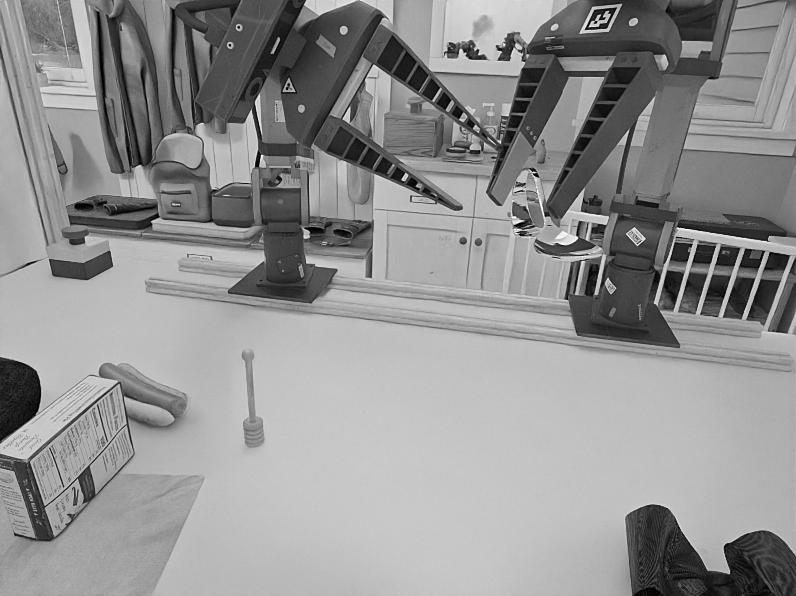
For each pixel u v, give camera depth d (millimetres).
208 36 357
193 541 440
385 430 580
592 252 339
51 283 888
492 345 762
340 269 2272
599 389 671
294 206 806
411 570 424
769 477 539
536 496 502
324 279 887
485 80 2308
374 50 375
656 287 2334
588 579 424
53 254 895
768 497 514
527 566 432
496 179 399
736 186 2320
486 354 738
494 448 561
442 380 674
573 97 2280
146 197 2778
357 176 2468
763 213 2347
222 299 852
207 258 2350
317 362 700
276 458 533
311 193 2627
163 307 826
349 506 481
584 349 763
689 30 638
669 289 2437
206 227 2307
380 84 2363
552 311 861
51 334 736
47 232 981
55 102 2644
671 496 509
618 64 364
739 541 402
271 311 829
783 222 2291
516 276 2162
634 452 565
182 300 851
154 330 759
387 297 896
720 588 386
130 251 2401
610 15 375
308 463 528
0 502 467
